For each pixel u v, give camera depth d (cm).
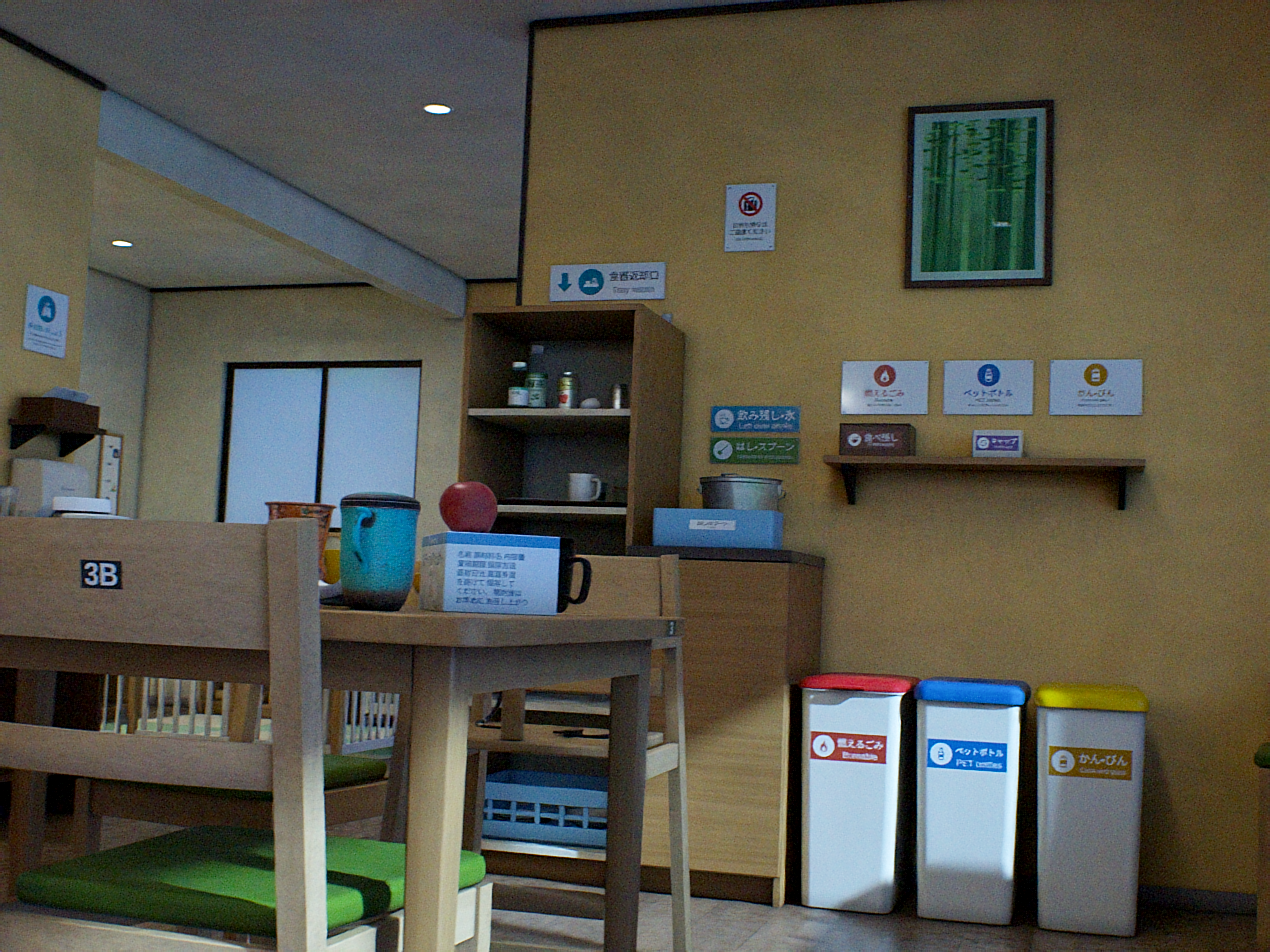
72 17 468.0
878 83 426.2
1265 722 381.3
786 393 425.9
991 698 357.1
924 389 414.0
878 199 423.2
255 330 881.7
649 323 400.5
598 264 445.7
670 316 437.6
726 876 375.8
